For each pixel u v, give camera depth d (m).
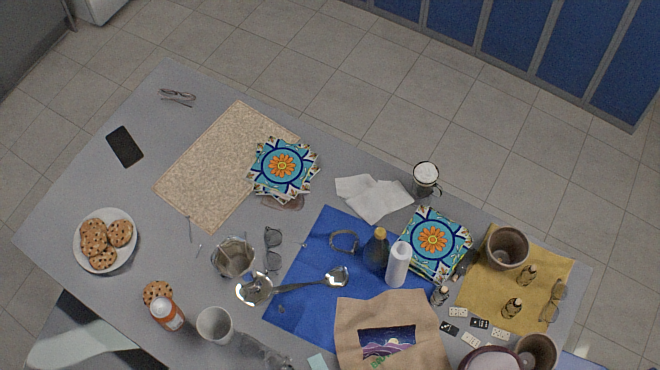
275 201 1.557
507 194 2.404
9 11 2.385
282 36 2.844
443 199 1.558
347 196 1.540
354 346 1.357
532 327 1.377
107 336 1.656
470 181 2.435
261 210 1.544
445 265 1.411
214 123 1.678
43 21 2.636
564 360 1.597
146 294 1.413
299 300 1.422
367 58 2.767
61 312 1.669
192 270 1.460
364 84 2.688
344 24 2.883
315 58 2.768
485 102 2.640
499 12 2.437
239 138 1.651
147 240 1.501
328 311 1.408
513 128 2.569
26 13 2.498
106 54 2.818
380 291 1.433
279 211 1.542
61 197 1.565
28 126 2.602
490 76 2.718
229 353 1.356
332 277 1.442
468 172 2.456
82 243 1.458
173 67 1.794
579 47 2.328
